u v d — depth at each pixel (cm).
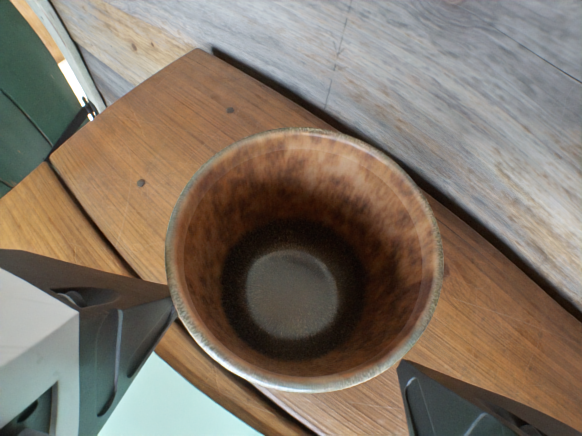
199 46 27.0
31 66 53.9
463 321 16.2
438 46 13.9
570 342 15.9
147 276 15.9
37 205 17.0
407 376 9.4
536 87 11.7
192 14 24.1
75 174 18.2
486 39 11.9
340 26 16.9
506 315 16.5
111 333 5.1
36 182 17.7
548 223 15.9
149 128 20.2
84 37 47.5
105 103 73.5
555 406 14.1
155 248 16.7
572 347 15.7
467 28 12.2
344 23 16.5
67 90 66.4
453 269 17.6
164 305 7.8
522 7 10.0
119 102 21.2
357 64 18.2
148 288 8.0
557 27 9.7
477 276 17.5
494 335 15.9
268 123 21.1
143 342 7.1
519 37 10.8
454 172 19.0
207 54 24.1
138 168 18.8
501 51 11.8
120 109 20.9
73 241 16.3
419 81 16.3
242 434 12.7
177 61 23.6
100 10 35.9
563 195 14.0
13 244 15.6
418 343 15.6
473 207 19.7
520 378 14.8
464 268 17.7
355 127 22.3
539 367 15.1
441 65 14.6
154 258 16.4
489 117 14.7
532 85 11.8
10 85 51.2
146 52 36.0
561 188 13.9
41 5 45.2
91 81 64.2
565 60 10.2
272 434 13.1
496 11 10.7
